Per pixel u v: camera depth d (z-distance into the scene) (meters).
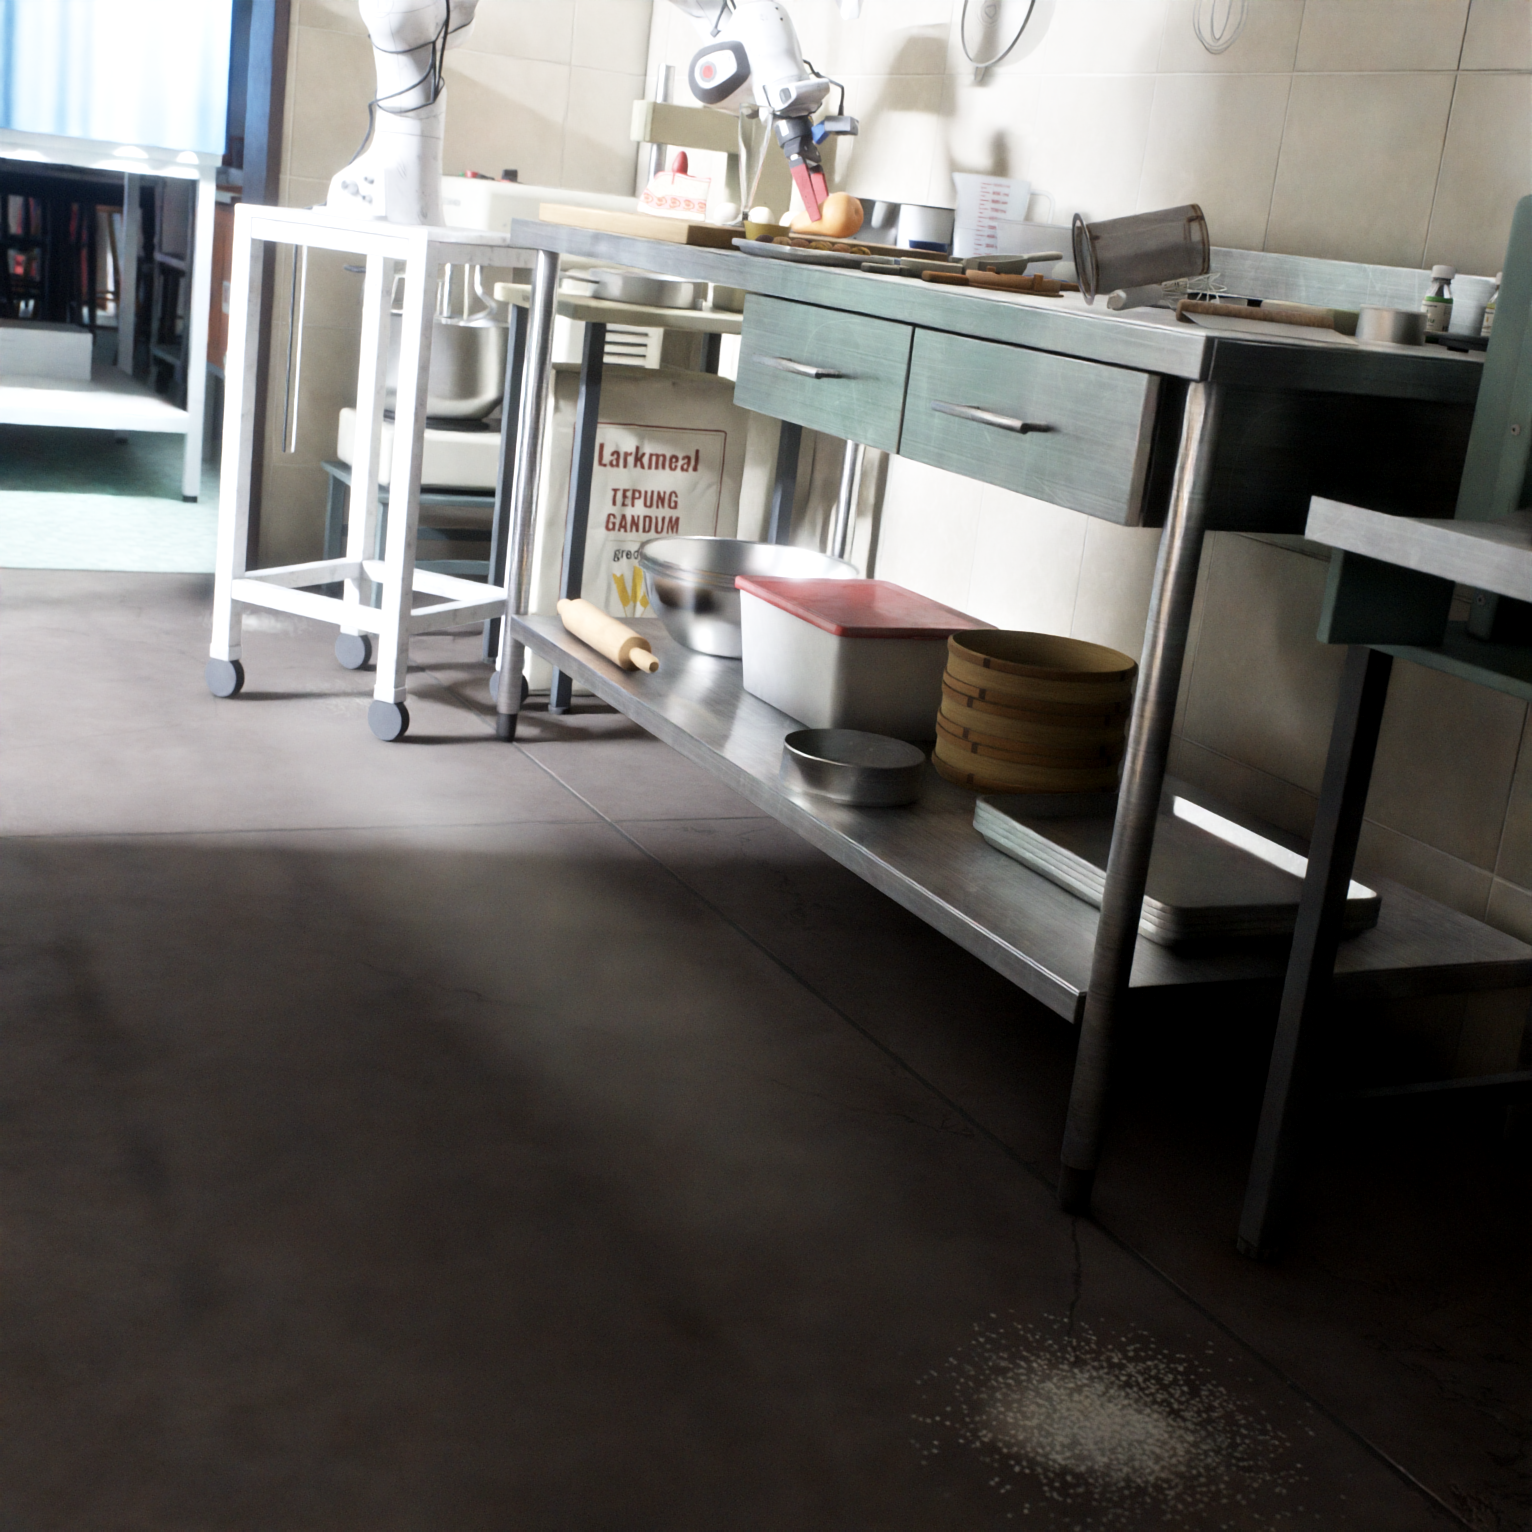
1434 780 2.520
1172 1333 1.838
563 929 2.656
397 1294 1.750
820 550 3.914
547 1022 2.355
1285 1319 1.887
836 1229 1.954
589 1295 1.785
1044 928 2.184
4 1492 1.437
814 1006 2.498
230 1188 1.894
